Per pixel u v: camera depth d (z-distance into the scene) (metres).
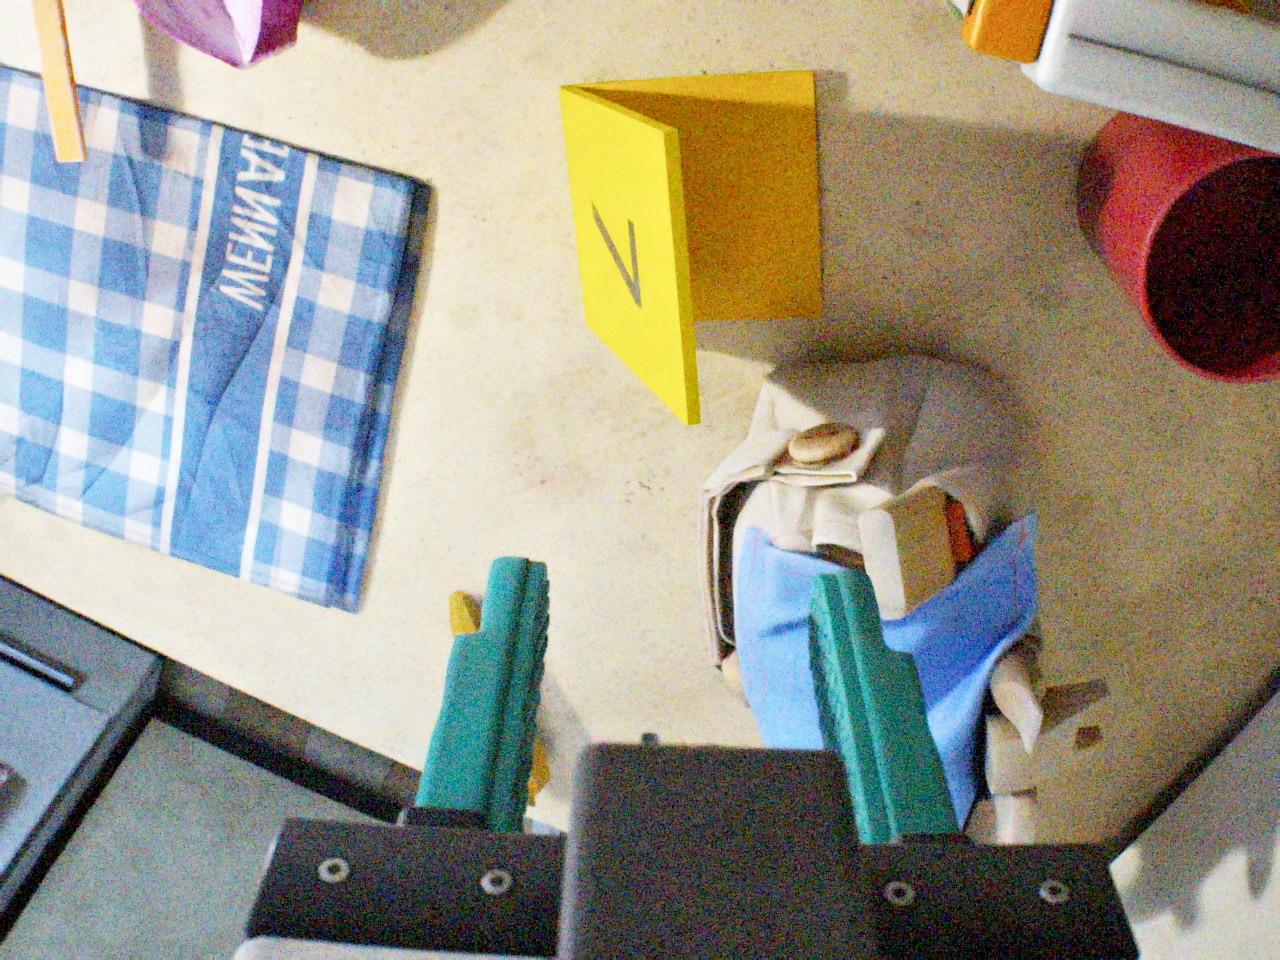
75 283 0.500
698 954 0.105
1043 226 0.442
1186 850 0.527
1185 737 0.557
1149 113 0.209
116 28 0.444
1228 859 0.494
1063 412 0.480
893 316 0.469
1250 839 0.486
